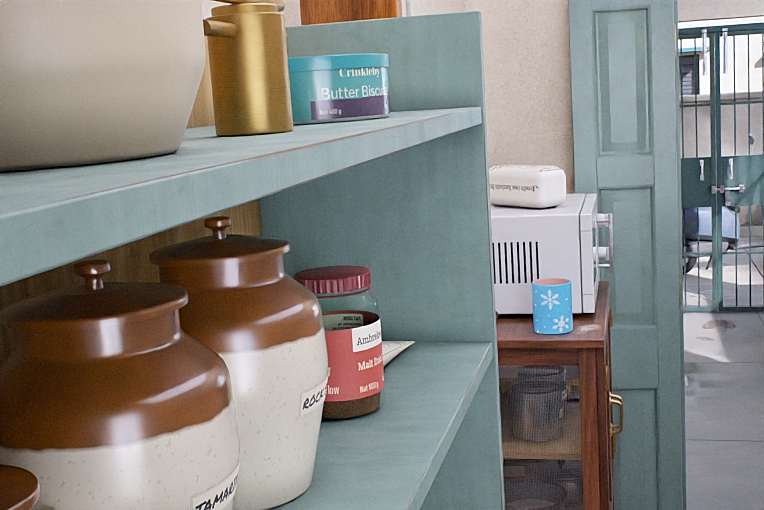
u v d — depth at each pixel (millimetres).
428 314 1355
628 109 3145
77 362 611
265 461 823
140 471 600
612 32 3113
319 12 2372
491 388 1351
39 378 609
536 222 2565
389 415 1065
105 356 614
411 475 896
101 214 362
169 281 828
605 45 3125
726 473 4552
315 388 842
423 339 1362
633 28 3103
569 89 3267
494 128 3346
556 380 2698
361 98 1016
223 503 654
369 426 1034
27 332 620
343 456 954
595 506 2447
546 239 2566
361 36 1312
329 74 995
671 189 3165
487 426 1362
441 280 1342
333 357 1039
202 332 790
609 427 2706
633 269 3225
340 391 1045
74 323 601
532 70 3285
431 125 966
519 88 3305
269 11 805
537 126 3312
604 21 3114
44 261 326
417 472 902
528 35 3269
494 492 1375
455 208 1321
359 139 709
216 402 643
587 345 2373
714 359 6348
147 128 549
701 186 7438
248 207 1343
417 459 934
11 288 827
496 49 3301
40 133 510
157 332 635
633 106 3142
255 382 799
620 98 3143
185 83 567
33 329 606
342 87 1002
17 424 595
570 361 2409
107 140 531
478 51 1280
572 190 3320
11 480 502
